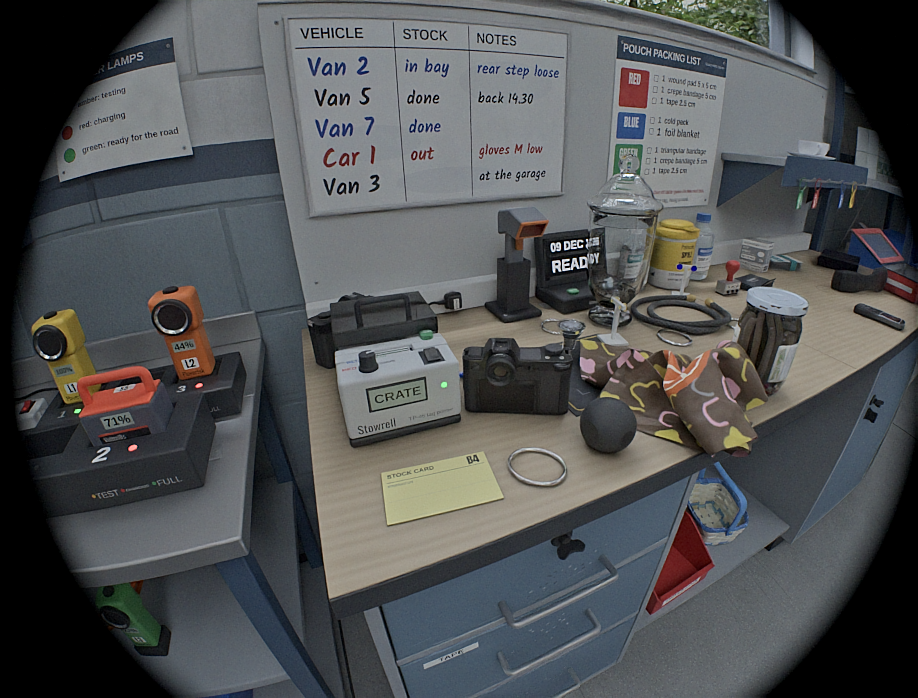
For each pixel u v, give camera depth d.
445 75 0.722
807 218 1.430
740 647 0.950
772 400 0.563
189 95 0.612
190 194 0.677
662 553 0.675
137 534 0.378
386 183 0.765
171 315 0.522
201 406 0.500
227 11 0.577
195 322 0.546
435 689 0.572
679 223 0.940
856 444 0.996
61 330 0.470
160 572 0.362
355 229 0.786
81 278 0.649
